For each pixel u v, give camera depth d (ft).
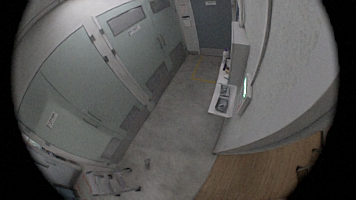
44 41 1.058
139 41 5.061
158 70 6.957
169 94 7.552
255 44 1.022
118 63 4.223
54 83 1.671
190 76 8.274
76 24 2.074
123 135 4.797
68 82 2.224
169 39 7.381
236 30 1.866
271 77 0.505
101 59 3.427
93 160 2.772
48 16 0.881
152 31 5.724
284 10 0.232
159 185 3.057
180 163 3.907
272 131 0.289
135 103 5.505
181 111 6.266
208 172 3.161
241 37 1.608
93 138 3.096
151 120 6.324
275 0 0.291
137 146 5.086
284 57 0.326
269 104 0.462
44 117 1.095
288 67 0.284
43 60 1.157
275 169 1.555
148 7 4.940
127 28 4.212
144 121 6.384
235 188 1.963
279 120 0.262
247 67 1.538
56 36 1.477
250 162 2.690
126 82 4.798
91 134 3.036
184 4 6.771
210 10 6.232
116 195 2.153
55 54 1.602
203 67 8.594
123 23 3.951
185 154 4.233
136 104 5.582
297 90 0.177
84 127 2.767
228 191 1.979
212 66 8.364
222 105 2.724
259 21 0.754
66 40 1.898
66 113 2.080
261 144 0.446
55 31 1.378
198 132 4.972
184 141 4.804
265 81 0.618
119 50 4.134
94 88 3.291
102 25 3.076
